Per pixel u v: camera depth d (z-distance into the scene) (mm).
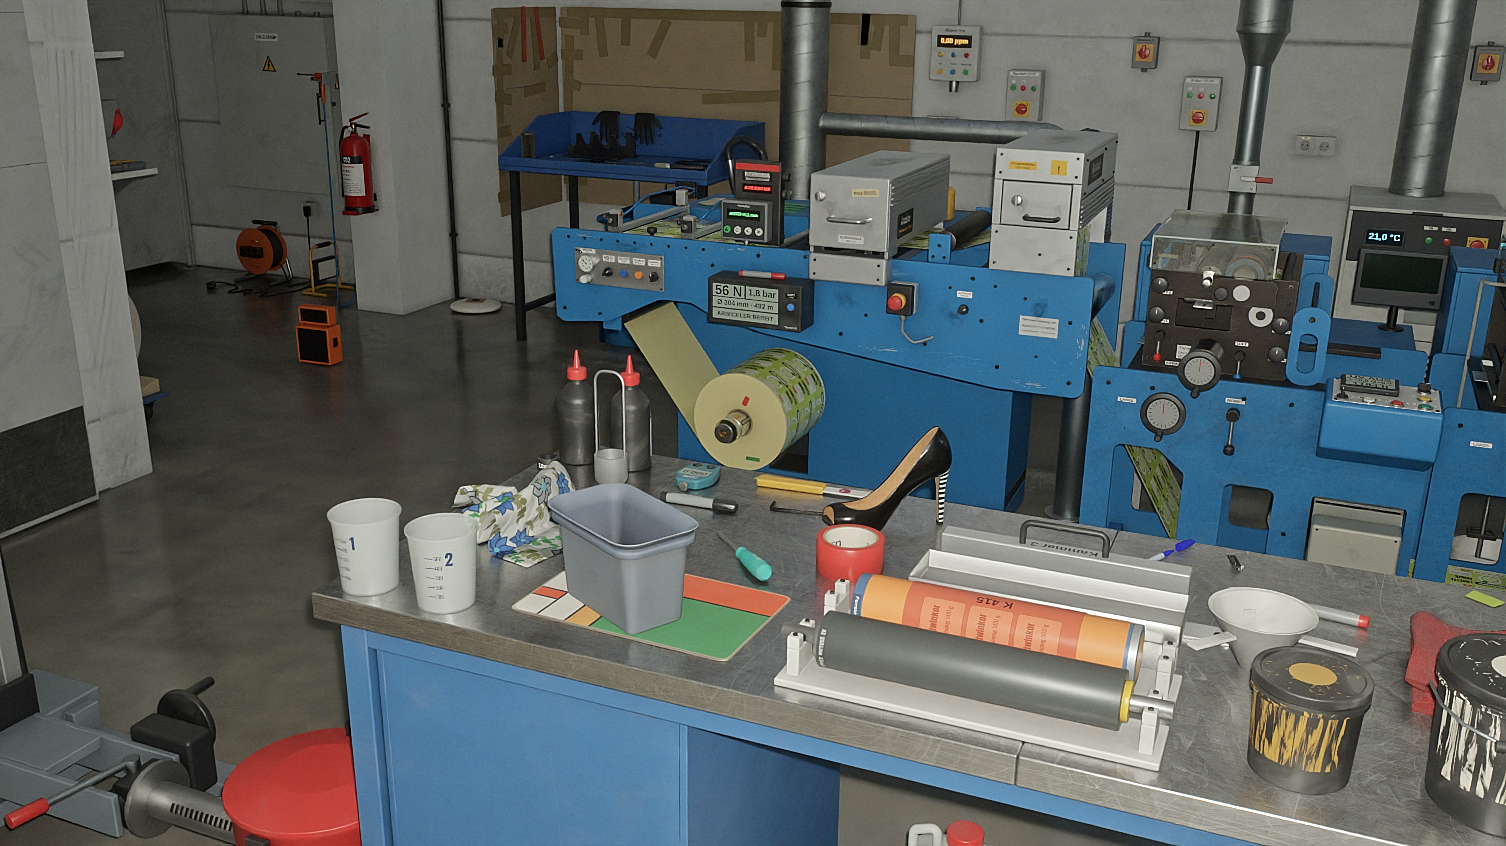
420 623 1800
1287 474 3306
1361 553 3202
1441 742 1399
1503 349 3450
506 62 6405
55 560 4099
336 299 7434
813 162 6131
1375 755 1506
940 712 1563
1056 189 3316
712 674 1662
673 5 6513
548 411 5569
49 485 4357
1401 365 3621
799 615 1819
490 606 1833
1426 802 1420
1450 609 1863
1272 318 3270
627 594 1721
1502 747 1317
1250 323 3300
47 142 4257
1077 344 3422
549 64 6747
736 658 1702
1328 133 5530
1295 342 3252
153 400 5300
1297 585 1932
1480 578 3551
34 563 4076
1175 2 5618
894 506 2076
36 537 4263
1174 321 3372
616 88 6745
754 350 4370
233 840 2479
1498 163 5318
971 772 1526
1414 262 3732
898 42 6110
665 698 1671
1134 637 1599
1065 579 1891
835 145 6373
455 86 7138
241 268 8110
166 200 7991
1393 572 3186
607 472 2211
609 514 1884
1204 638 1652
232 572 4034
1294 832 1392
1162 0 5635
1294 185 5639
